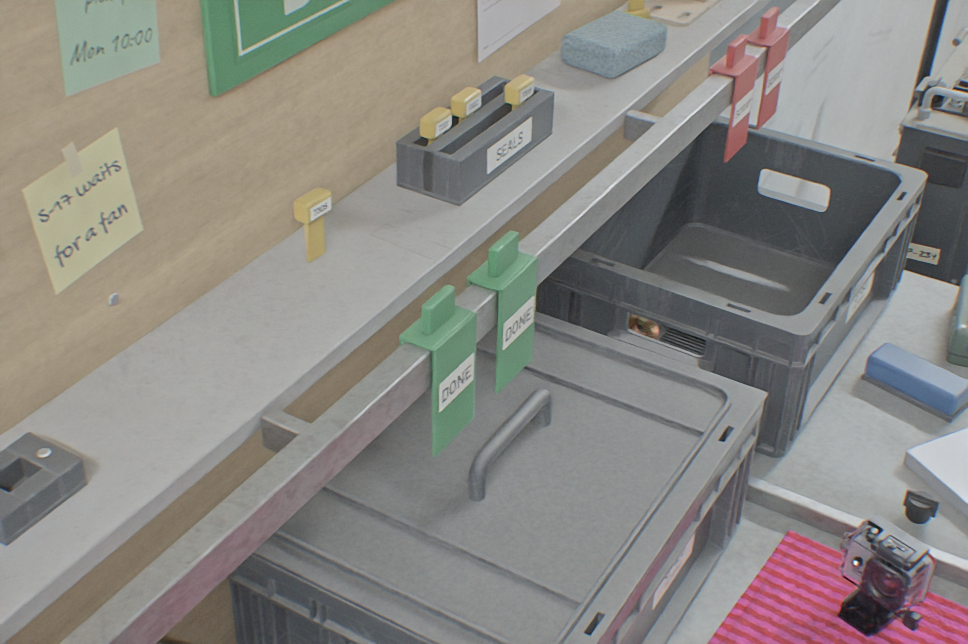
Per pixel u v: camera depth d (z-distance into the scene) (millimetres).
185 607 693
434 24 1051
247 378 822
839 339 1457
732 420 1118
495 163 1033
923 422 1396
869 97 2834
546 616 931
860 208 1555
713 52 1796
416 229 976
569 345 1205
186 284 881
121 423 783
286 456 760
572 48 1212
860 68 2673
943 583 1201
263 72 880
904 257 1565
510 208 1014
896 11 2794
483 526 1006
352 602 941
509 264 928
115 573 916
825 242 1604
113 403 799
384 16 985
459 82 1116
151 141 806
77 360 811
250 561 988
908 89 3184
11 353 760
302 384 830
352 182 1020
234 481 1011
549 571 967
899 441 1369
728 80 1208
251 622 1047
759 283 1584
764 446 1327
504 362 949
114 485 738
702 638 1142
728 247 1653
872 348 1507
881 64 2833
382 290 907
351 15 936
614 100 1168
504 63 1177
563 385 1155
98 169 773
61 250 767
